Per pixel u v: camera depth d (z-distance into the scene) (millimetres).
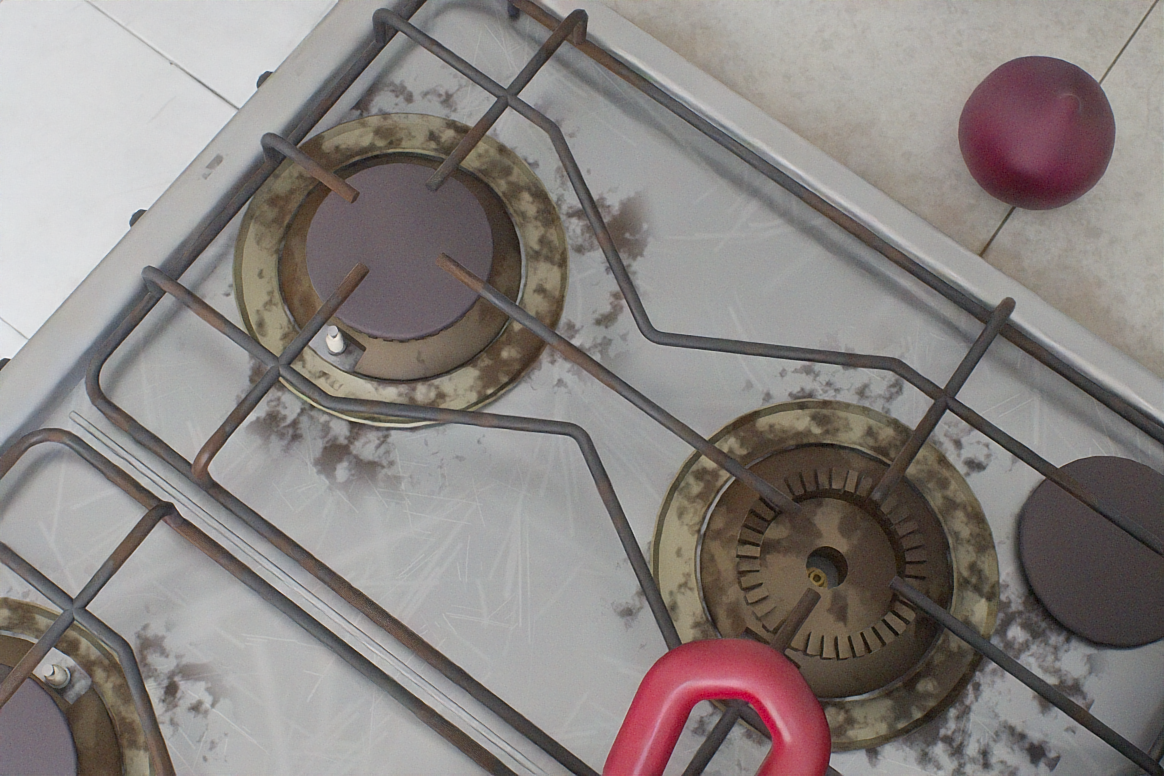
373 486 594
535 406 608
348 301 597
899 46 726
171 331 610
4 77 1713
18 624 568
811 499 596
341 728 565
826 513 595
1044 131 658
